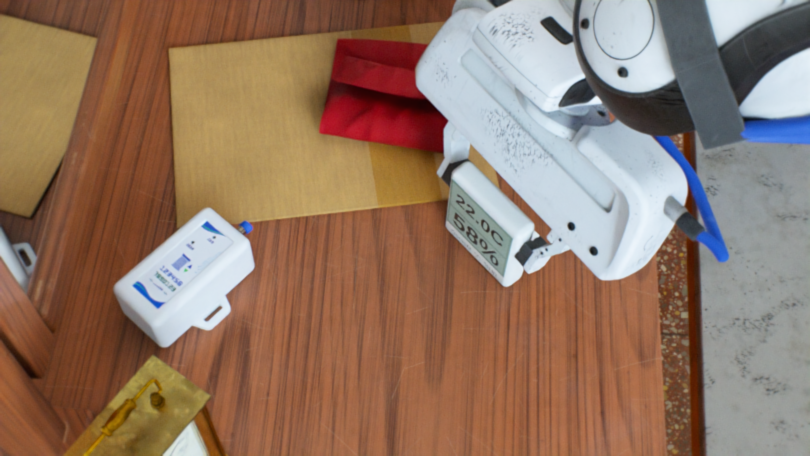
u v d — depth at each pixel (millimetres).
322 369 722
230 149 806
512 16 581
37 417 628
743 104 464
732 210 928
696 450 849
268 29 869
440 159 805
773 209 930
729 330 871
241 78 839
